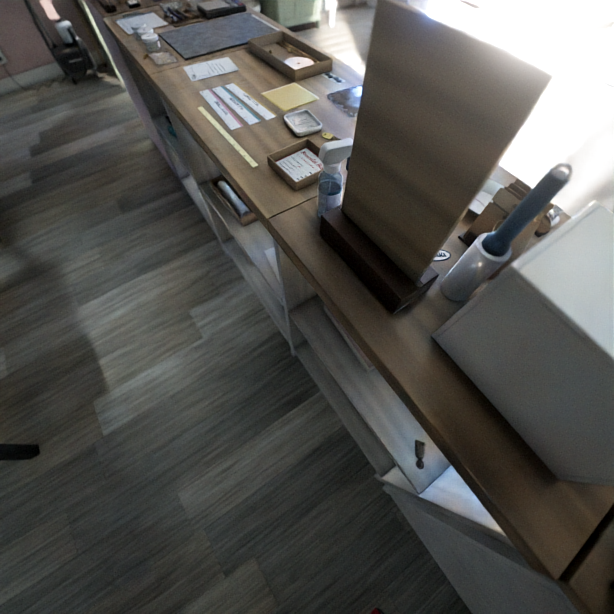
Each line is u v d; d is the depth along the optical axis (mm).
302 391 1248
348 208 444
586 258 254
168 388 1240
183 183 1677
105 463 1097
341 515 1039
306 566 965
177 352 1318
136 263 1546
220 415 1194
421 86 245
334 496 1067
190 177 1703
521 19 1165
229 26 929
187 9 992
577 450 283
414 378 385
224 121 656
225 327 1380
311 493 1070
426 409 366
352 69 797
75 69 2371
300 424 1185
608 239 266
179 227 1671
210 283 1494
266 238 1003
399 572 960
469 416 363
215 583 936
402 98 267
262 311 1424
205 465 1106
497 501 319
